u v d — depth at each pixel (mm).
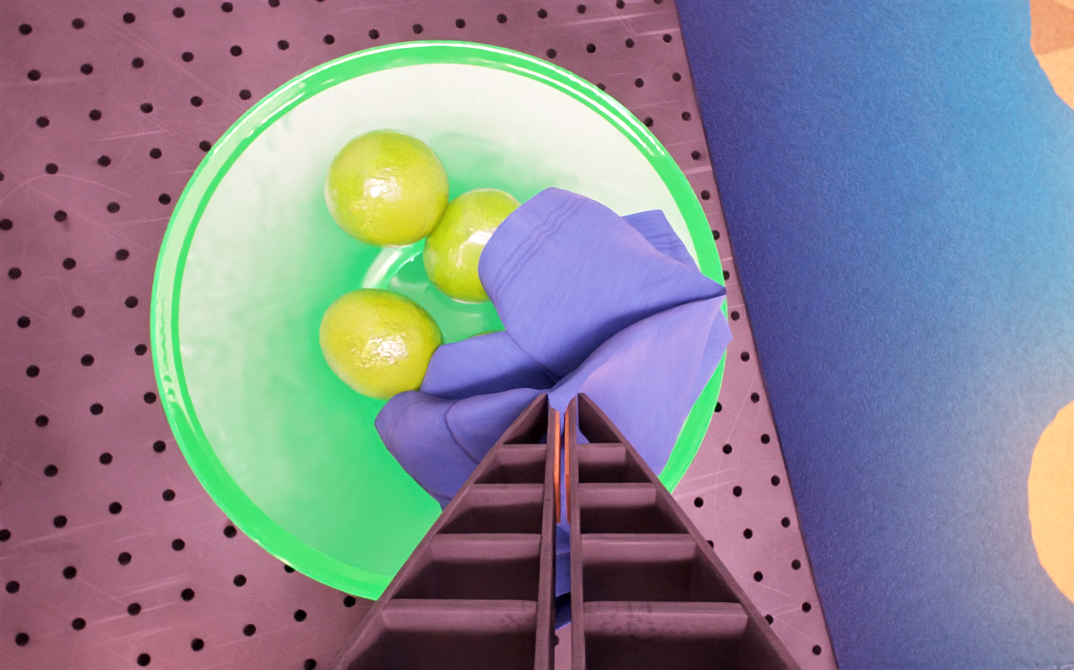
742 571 301
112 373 263
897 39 339
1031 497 327
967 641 310
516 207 240
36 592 251
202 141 278
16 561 251
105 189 269
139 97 275
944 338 327
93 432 260
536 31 309
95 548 256
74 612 253
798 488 306
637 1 320
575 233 236
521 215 236
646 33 319
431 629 91
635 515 118
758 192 317
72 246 265
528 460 133
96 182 269
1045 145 350
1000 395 329
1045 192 347
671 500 110
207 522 264
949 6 347
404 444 209
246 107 282
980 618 314
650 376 190
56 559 254
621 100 313
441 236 234
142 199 271
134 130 274
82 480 258
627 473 131
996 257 337
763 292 313
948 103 341
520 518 120
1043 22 357
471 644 92
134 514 260
